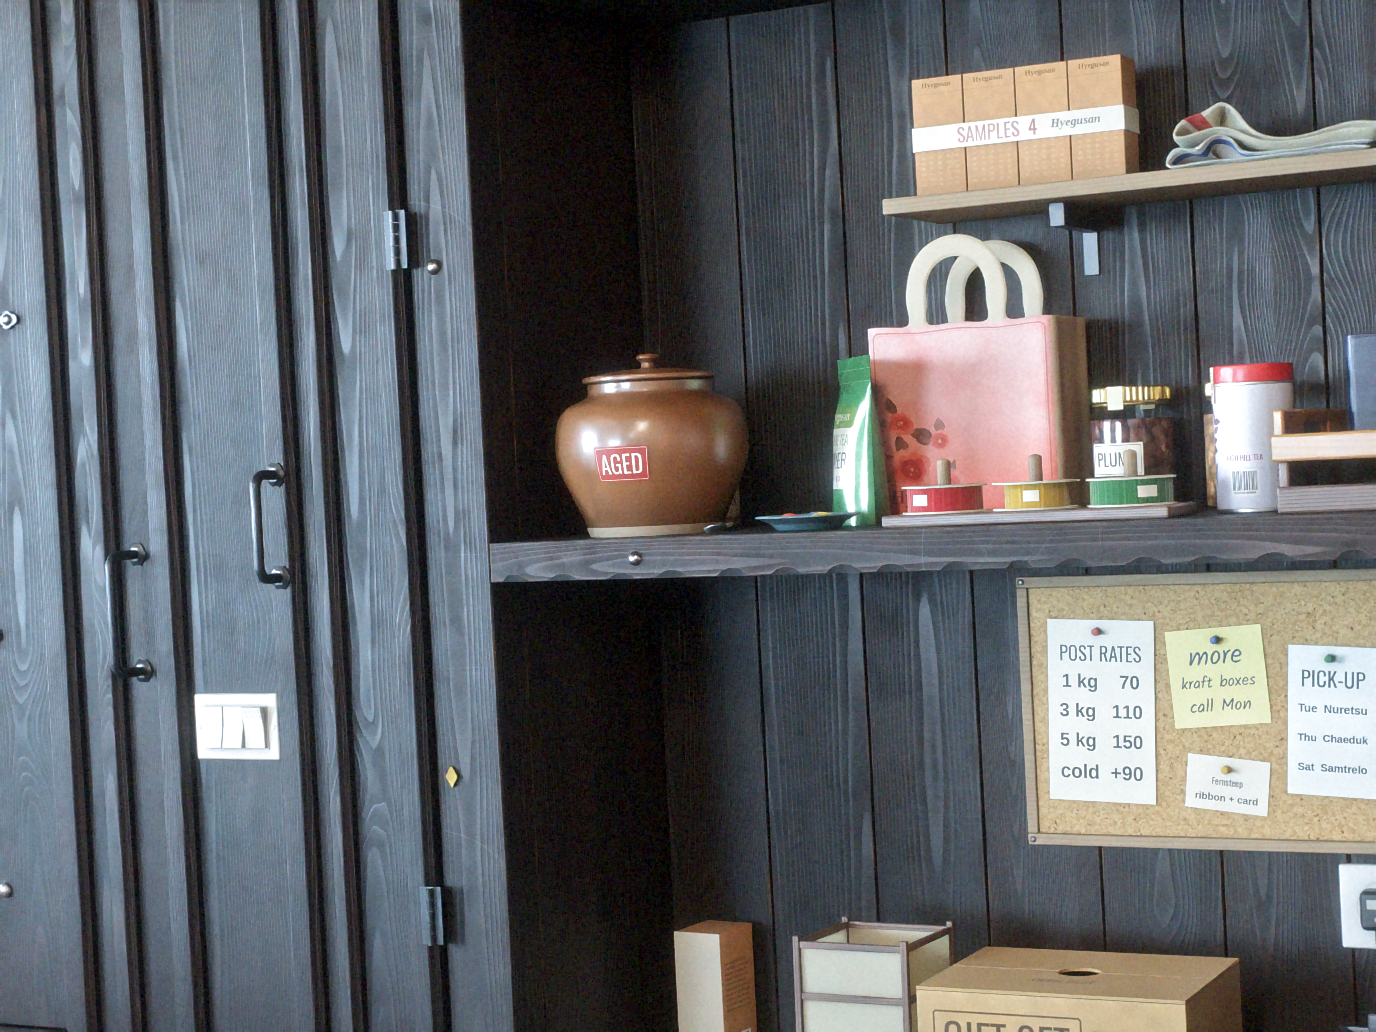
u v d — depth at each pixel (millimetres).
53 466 2769
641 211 2810
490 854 2533
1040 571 2601
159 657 2708
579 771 2659
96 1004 2785
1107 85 2442
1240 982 2518
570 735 2645
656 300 2805
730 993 2721
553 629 2622
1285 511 2165
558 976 2606
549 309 2639
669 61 2785
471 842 2543
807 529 2382
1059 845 2604
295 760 2626
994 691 2631
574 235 2690
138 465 2732
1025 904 2625
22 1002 2847
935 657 2662
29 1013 2842
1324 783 2457
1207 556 2165
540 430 2613
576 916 2643
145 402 2702
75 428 2773
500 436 2544
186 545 2704
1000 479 2488
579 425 2497
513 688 2548
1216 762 2508
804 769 2742
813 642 2730
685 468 2476
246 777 2679
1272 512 2225
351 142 2578
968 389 2500
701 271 2777
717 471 2498
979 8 2607
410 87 2540
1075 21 2558
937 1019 2324
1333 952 2471
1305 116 2450
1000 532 2255
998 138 2495
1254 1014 2512
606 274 2749
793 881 2754
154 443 2699
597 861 2686
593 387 2535
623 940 2730
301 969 2634
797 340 2724
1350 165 2284
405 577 2549
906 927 2551
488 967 2540
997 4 2597
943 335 2511
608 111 2766
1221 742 2506
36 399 2777
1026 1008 2283
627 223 2795
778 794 2758
